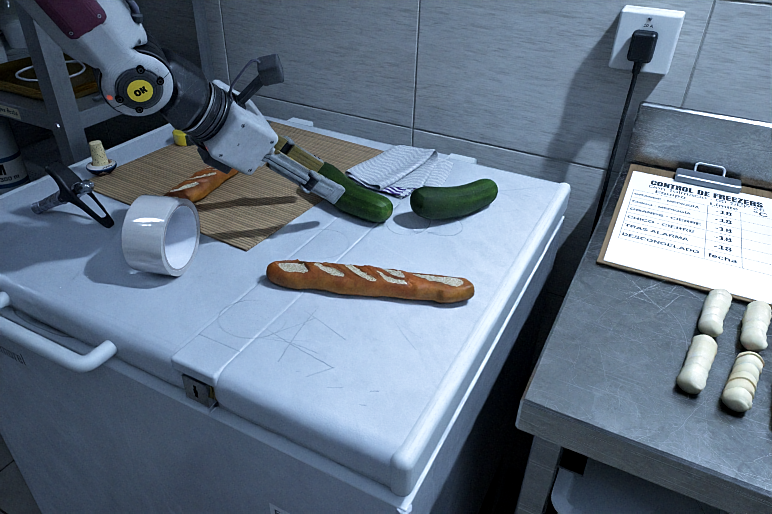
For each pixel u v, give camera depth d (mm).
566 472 656
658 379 547
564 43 935
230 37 1238
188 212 722
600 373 552
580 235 1085
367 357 605
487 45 994
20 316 742
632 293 659
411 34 1047
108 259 741
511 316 770
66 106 999
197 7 1196
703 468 468
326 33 1126
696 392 525
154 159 983
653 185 878
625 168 937
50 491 1029
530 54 968
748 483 456
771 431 499
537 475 626
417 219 844
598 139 984
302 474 587
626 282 676
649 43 822
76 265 728
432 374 587
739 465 470
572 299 647
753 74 838
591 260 712
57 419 837
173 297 680
